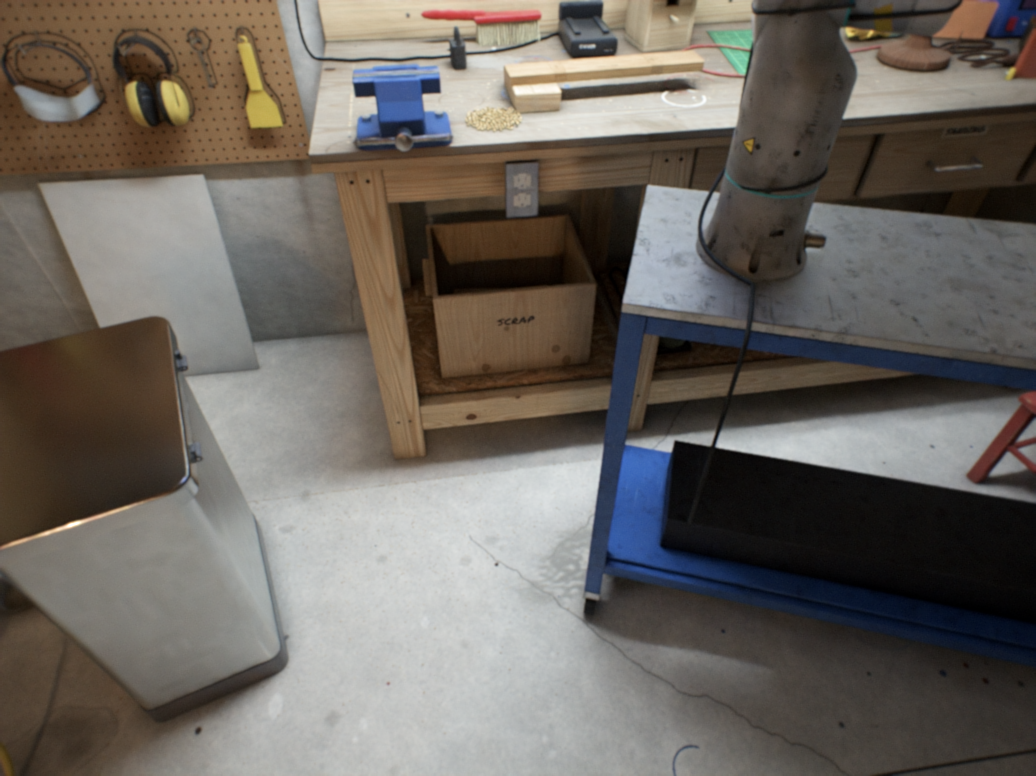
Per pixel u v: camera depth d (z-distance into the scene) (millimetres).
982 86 1378
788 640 1462
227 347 2029
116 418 1039
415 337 1864
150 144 1680
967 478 1786
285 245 1955
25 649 1448
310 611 1506
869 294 908
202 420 1323
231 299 1952
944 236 1013
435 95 1353
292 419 1932
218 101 1634
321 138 1205
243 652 1307
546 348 1728
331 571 1578
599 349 1829
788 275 931
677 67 1331
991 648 1243
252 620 1256
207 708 1358
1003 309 884
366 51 1538
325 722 1338
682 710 1356
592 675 1405
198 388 2023
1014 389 2030
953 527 1296
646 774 1273
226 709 1357
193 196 1788
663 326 907
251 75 1573
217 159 1730
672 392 1806
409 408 1691
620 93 1363
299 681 1396
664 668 1416
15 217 1782
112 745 1311
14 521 903
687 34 1538
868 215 1058
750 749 1306
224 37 1542
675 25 1515
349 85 1388
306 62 1625
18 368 1120
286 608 1512
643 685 1391
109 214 1781
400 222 1874
